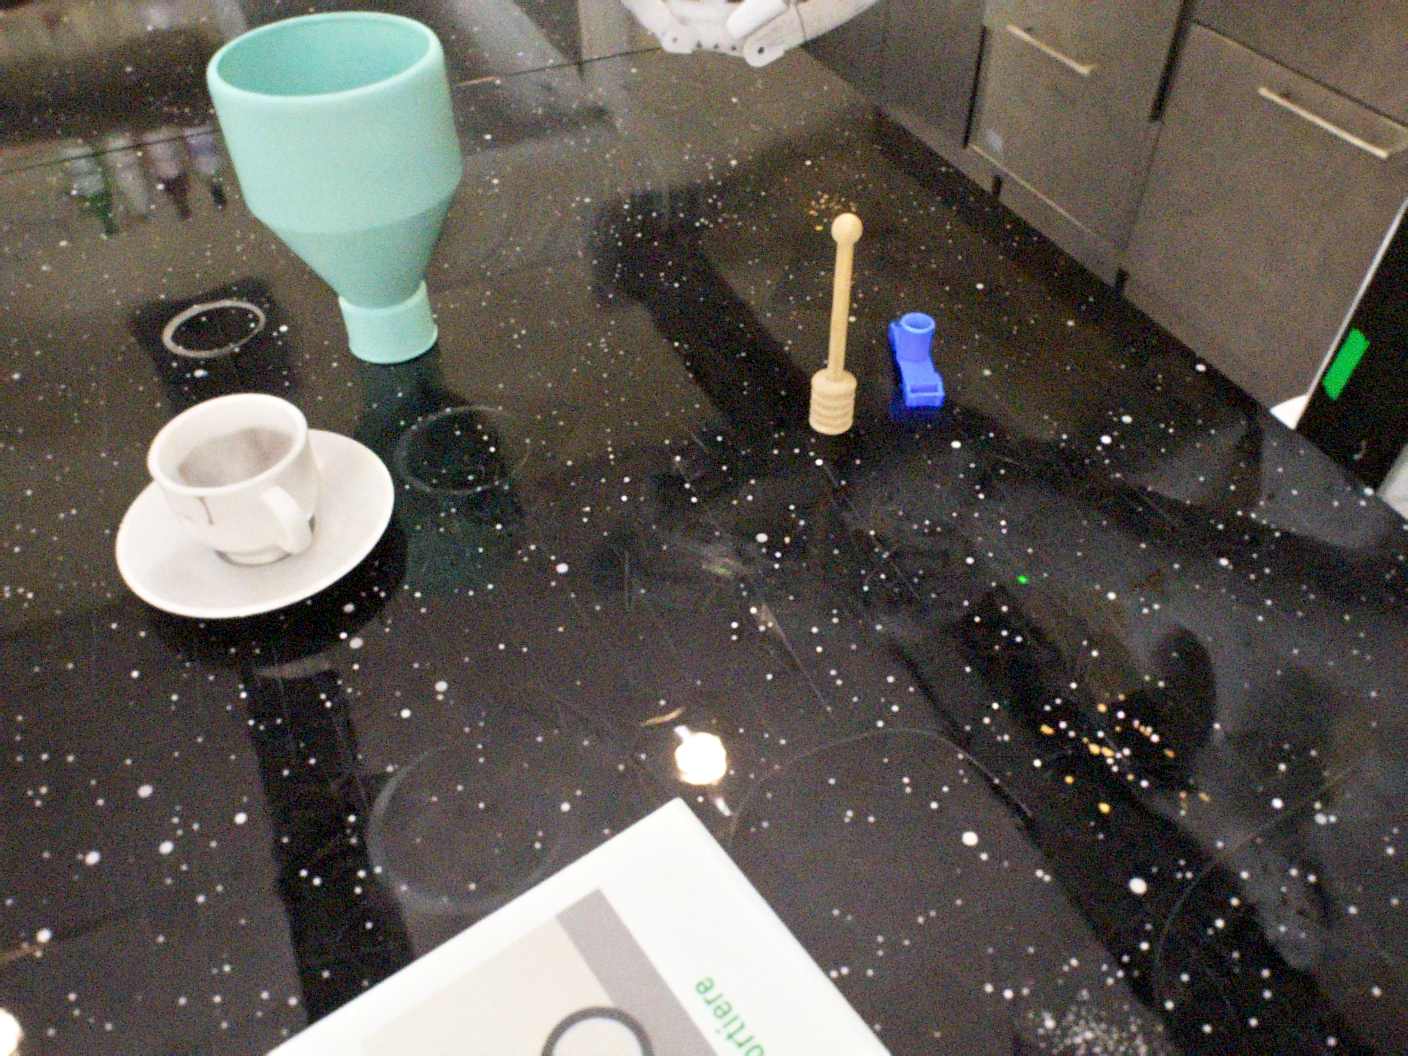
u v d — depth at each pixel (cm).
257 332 60.1
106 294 63.0
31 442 53.7
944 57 242.6
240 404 46.6
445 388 56.4
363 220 49.1
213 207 70.1
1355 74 154.8
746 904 35.7
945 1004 34.0
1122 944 35.3
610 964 34.4
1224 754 40.3
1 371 57.9
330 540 47.5
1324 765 39.9
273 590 45.2
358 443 53.3
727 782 39.7
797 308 61.2
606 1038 32.7
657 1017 33.2
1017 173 232.3
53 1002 34.2
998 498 50.2
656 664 43.6
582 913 35.6
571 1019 33.2
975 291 62.3
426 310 57.8
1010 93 226.6
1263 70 168.6
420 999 33.6
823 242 66.2
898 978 34.6
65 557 48.0
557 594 46.3
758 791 39.5
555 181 72.0
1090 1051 32.9
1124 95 194.8
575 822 38.6
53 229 68.4
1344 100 157.6
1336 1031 33.2
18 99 82.5
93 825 38.6
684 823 37.9
